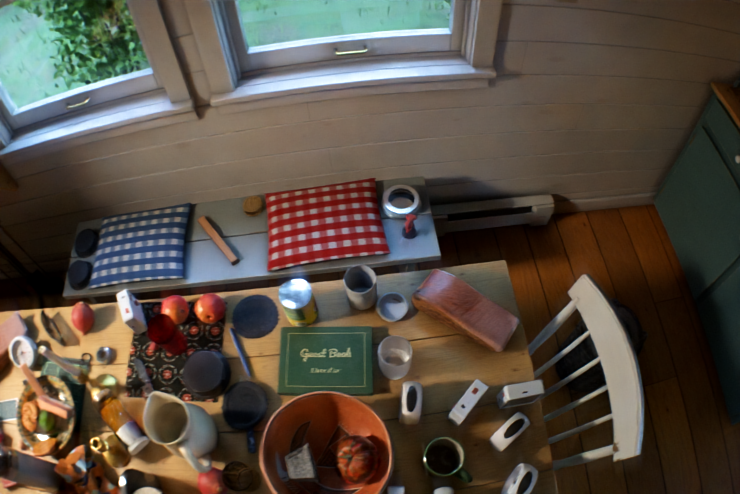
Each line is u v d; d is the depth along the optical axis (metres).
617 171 1.993
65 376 1.056
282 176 1.796
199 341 1.118
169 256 1.563
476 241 2.142
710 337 1.722
